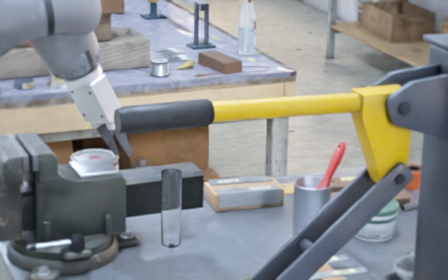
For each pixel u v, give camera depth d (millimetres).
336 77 7169
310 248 1484
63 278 2391
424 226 1609
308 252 1483
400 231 2656
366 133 1473
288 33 8271
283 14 8867
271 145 4074
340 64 7470
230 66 3916
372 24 7277
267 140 4101
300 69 7337
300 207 2574
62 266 2401
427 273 1614
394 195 1506
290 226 2673
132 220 2692
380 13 7166
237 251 2535
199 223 2681
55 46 2072
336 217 1535
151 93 3801
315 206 2562
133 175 2512
